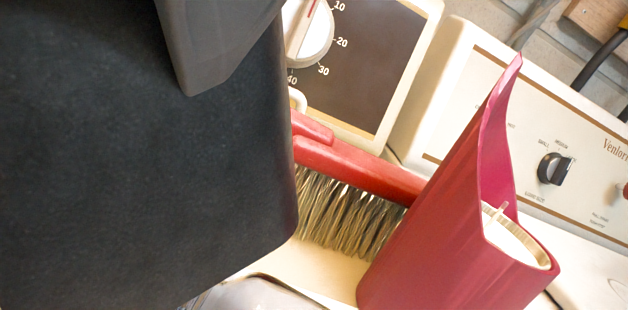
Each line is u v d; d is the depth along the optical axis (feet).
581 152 1.974
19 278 0.275
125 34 0.281
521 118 1.797
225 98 0.352
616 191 2.132
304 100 1.280
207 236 0.378
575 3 2.167
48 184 0.272
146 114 0.306
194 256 0.374
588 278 1.416
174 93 0.317
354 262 0.878
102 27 0.270
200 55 0.297
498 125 0.750
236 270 0.416
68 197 0.283
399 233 0.718
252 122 0.380
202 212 0.367
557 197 1.994
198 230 0.369
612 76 2.520
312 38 1.281
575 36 2.324
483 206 0.804
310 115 1.403
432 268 0.636
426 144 1.668
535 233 1.565
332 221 0.870
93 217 0.299
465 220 0.605
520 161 1.856
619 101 2.637
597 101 2.601
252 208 0.409
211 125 0.349
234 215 0.394
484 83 1.685
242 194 0.394
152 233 0.337
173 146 0.329
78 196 0.288
